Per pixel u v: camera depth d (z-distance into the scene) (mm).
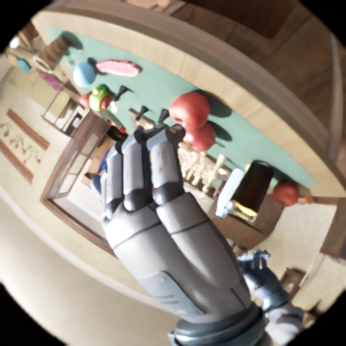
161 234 90
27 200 2427
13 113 2463
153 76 314
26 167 2464
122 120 792
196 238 84
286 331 188
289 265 1775
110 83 449
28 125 2511
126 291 2538
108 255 2566
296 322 190
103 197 134
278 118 230
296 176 341
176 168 98
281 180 393
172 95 349
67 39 291
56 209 2505
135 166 108
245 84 225
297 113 287
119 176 121
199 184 2830
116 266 2566
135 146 117
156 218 92
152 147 110
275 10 256
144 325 1884
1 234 1570
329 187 279
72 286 1875
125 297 2402
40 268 1719
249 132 314
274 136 275
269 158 354
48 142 2555
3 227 1729
